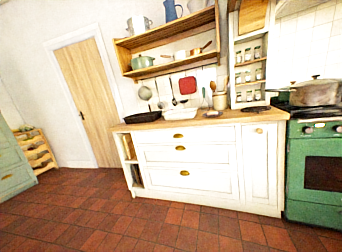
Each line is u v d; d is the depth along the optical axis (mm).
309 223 1060
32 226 1517
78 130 2363
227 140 1027
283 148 930
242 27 1005
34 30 1988
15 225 1582
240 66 1210
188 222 1212
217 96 1247
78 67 1960
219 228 1127
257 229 1084
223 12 1272
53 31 1899
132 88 1794
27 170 2236
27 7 1908
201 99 1549
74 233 1329
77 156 2587
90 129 2273
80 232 1326
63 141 2572
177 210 1342
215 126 1023
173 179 1318
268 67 1047
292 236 1018
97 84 1950
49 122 2519
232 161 1066
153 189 1433
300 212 989
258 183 1065
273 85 1310
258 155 1000
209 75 1448
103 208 1545
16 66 2315
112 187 1872
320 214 953
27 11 1927
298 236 1015
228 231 1097
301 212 987
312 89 831
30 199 1980
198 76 1485
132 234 1203
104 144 2282
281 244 982
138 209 1438
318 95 824
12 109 2597
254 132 960
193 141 1118
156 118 1323
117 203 1574
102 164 2450
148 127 1168
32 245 1311
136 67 1429
